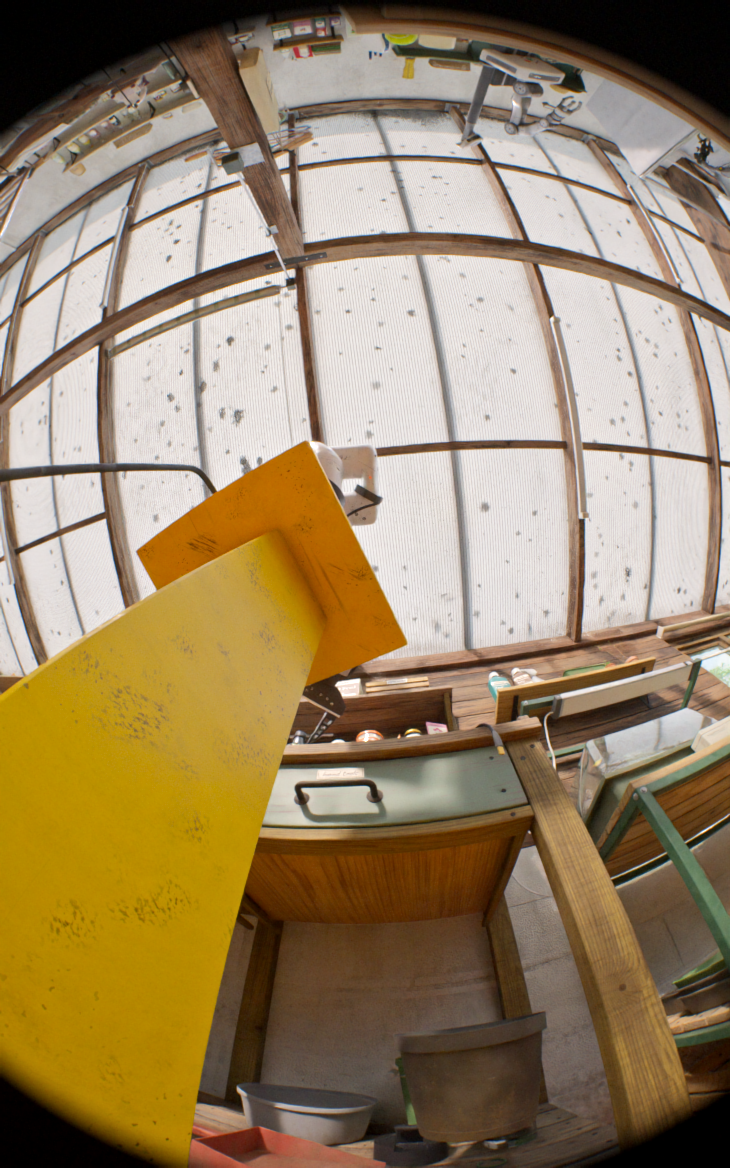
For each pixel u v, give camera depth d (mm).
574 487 1628
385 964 534
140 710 90
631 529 1771
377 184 1087
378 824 398
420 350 1519
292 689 199
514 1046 120
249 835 107
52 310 1223
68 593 1929
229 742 125
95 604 1951
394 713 1416
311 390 1490
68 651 71
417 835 376
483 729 524
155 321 1400
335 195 1127
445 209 1163
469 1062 112
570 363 1492
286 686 194
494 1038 133
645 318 1313
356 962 544
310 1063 257
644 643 1736
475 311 1428
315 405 1514
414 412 1627
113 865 53
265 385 1579
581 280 1282
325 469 623
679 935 345
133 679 93
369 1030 354
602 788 549
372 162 991
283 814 422
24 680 54
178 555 307
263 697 166
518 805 389
